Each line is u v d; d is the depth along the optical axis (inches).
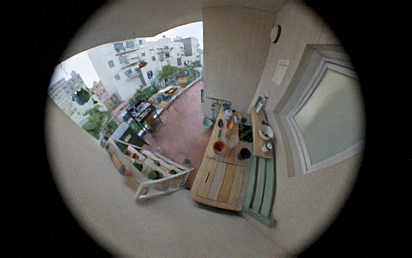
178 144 68.34
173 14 13.81
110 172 9.13
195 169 54.39
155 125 72.64
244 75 39.13
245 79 40.87
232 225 9.35
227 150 30.42
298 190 4.99
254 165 22.74
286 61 11.79
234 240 4.11
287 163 10.91
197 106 104.00
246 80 41.10
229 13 12.16
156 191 17.98
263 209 8.73
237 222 10.75
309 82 8.23
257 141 18.83
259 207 10.23
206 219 11.55
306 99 10.76
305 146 10.17
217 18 15.99
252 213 10.39
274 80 21.07
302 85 10.45
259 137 19.61
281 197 7.62
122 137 37.31
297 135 14.12
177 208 13.42
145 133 73.11
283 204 6.06
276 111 21.66
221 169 25.64
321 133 5.94
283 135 15.93
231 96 54.67
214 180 23.16
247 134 33.28
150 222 4.76
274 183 11.93
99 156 9.46
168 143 68.80
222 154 29.42
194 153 63.00
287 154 12.28
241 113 44.92
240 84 44.90
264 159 18.82
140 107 54.68
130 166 14.19
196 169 54.40
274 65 19.39
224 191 20.37
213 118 79.56
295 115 16.12
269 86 25.57
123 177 12.23
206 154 29.62
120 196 5.79
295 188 5.82
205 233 6.09
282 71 15.12
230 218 13.26
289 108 17.98
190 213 12.95
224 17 14.75
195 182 22.76
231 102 58.73
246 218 12.33
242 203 16.70
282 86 16.45
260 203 10.88
